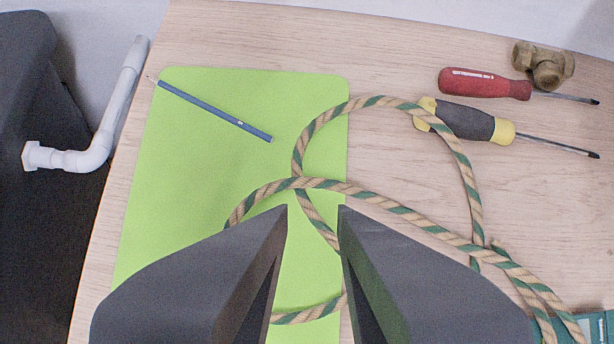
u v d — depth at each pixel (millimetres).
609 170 497
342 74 535
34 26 529
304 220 460
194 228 453
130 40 662
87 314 415
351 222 125
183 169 478
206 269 91
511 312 74
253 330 113
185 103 510
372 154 494
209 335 70
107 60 707
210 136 494
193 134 495
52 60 715
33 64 511
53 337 666
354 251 118
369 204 471
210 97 514
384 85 530
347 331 420
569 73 521
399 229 461
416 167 490
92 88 779
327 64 540
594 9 500
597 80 551
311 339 414
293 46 549
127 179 474
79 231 748
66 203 691
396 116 514
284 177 478
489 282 86
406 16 571
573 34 545
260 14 569
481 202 476
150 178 473
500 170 492
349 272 126
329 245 451
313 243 451
